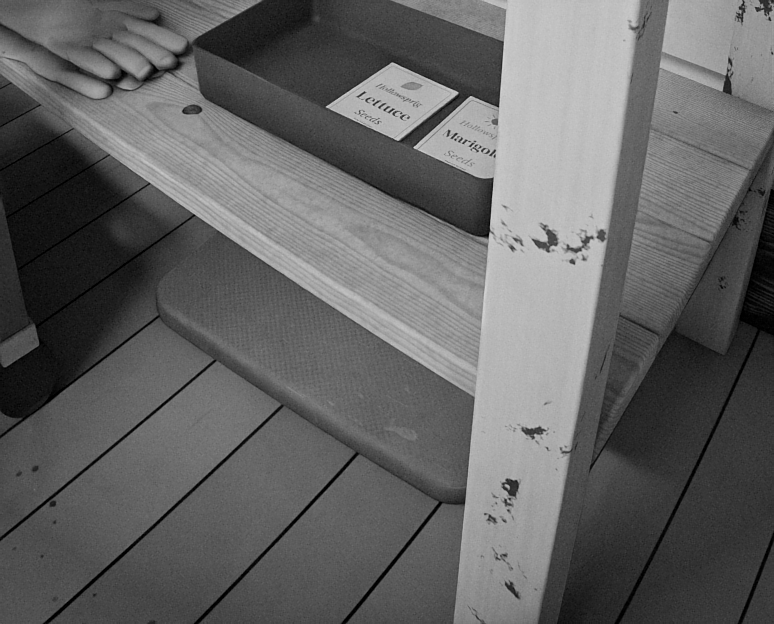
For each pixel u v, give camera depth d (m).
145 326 0.889
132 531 0.687
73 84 0.759
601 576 0.663
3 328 0.728
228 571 0.663
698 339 0.878
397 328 0.543
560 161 0.376
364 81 0.770
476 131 0.708
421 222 0.626
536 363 0.420
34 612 0.615
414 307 0.555
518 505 0.461
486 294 0.428
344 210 0.635
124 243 0.996
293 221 0.623
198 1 0.913
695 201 0.647
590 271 0.383
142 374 0.834
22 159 1.123
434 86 0.765
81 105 0.741
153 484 0.728
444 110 0.739
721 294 0.845
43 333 0.869
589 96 0.357
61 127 1.190
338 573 0.667
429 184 0.616
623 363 0.514
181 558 0.670
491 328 0.433
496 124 0.717
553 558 0.464
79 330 0.877
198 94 0.761
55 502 0.702
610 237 0.377
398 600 0.648
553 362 0.413
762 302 0.881
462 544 0.505
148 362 0.848
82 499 0.708
